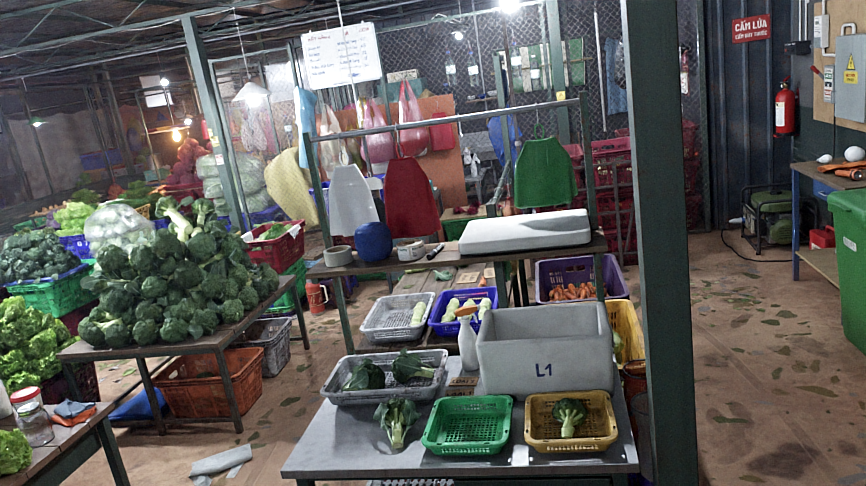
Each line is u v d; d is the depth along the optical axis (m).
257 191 7.071
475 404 2.051
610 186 5.110
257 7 9.544
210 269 4.086
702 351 3.779
